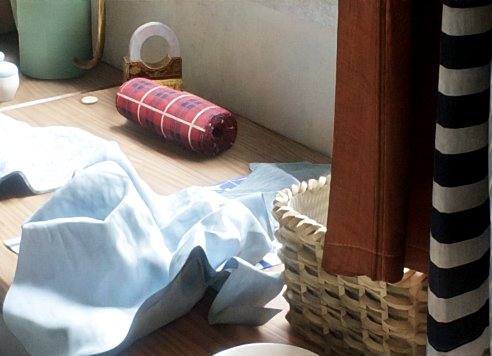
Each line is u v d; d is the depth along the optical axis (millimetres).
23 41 1785
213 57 1679
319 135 1520
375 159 645
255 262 1155
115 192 1155
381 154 641
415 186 714
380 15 619
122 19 1859
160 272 1122
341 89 656
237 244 1108
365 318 983
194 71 1723
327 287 1017
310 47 1504
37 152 1460
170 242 1165
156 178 1409
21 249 1133
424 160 707
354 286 980
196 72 1720
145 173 1423
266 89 1593
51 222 1132
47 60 1774
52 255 1129
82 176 1169
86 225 1121
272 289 1083
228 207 1129
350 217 672
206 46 1688
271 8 1553
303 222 1016
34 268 1131
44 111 1623
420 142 705
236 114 1611
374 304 964
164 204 1297
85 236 1121
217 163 1452
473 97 597
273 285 1081
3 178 1338
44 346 1089
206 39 1685
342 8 645
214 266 1092
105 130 1556
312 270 1047
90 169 1174
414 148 708
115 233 1116
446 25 587
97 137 1484
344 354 1024
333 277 1002
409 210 720
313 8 1459
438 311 631
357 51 644
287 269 1059
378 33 623
